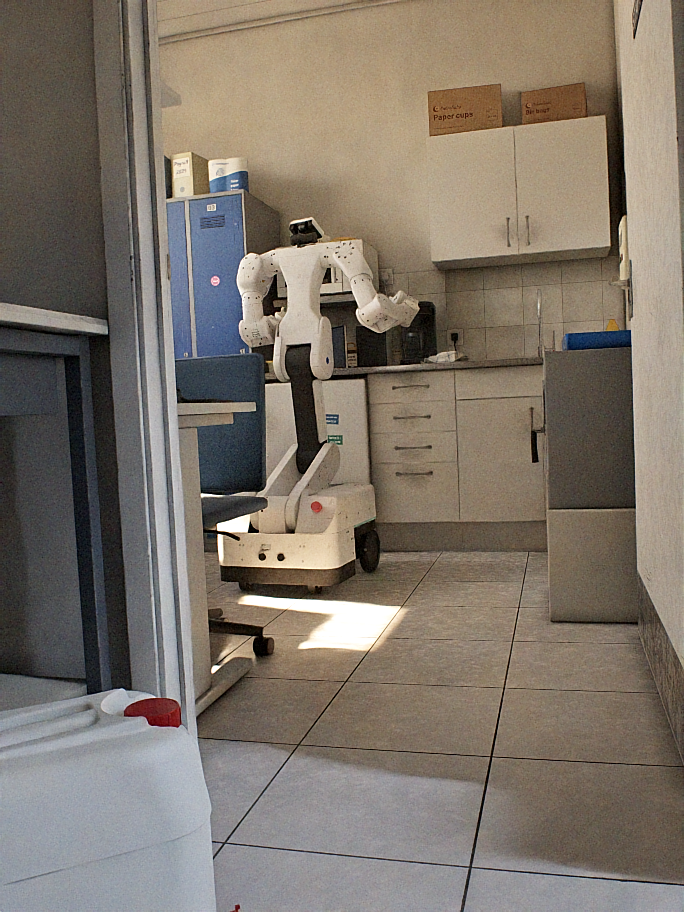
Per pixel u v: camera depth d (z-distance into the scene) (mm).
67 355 1476
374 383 3918
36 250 1577
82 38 1521
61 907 832
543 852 1272
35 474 1612
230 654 2420
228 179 4168
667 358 1611
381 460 3935
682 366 1424
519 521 3850
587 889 1166
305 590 3236
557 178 3889
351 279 3326
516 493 3781
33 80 1554
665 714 1799
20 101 1564
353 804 1463
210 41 4606
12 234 1588
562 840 1304
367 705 1954
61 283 1567
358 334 4037
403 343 4285
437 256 4063
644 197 1891
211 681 2010
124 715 998
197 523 1962
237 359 2547
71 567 1605
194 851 903
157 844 874
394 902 1161
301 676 2191
